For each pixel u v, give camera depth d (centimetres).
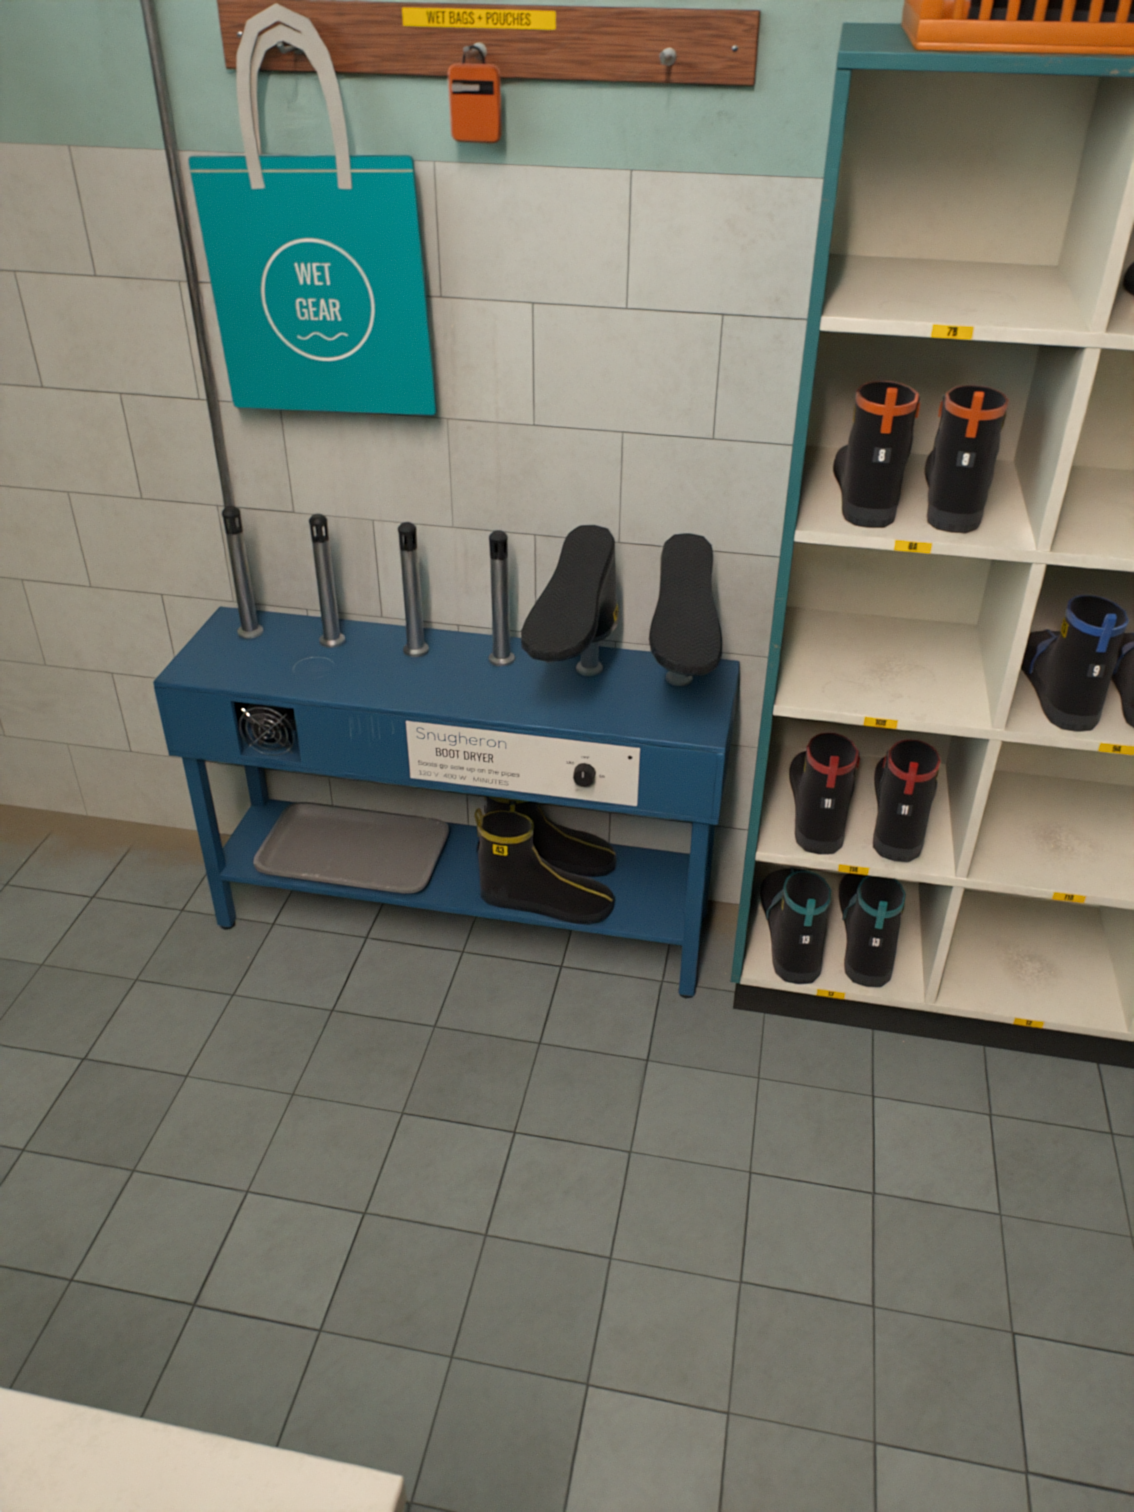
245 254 194.4
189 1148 208.0
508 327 198.4
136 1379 176.1
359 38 177.2
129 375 216.4
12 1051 224.9
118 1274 189.3
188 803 272.7
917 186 174.3
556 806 252.6
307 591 234.8
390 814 253.9
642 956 245.4
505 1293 187.0
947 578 206.6
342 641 226.1
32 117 194.3
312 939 248.9
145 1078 220.0
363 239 189.3
